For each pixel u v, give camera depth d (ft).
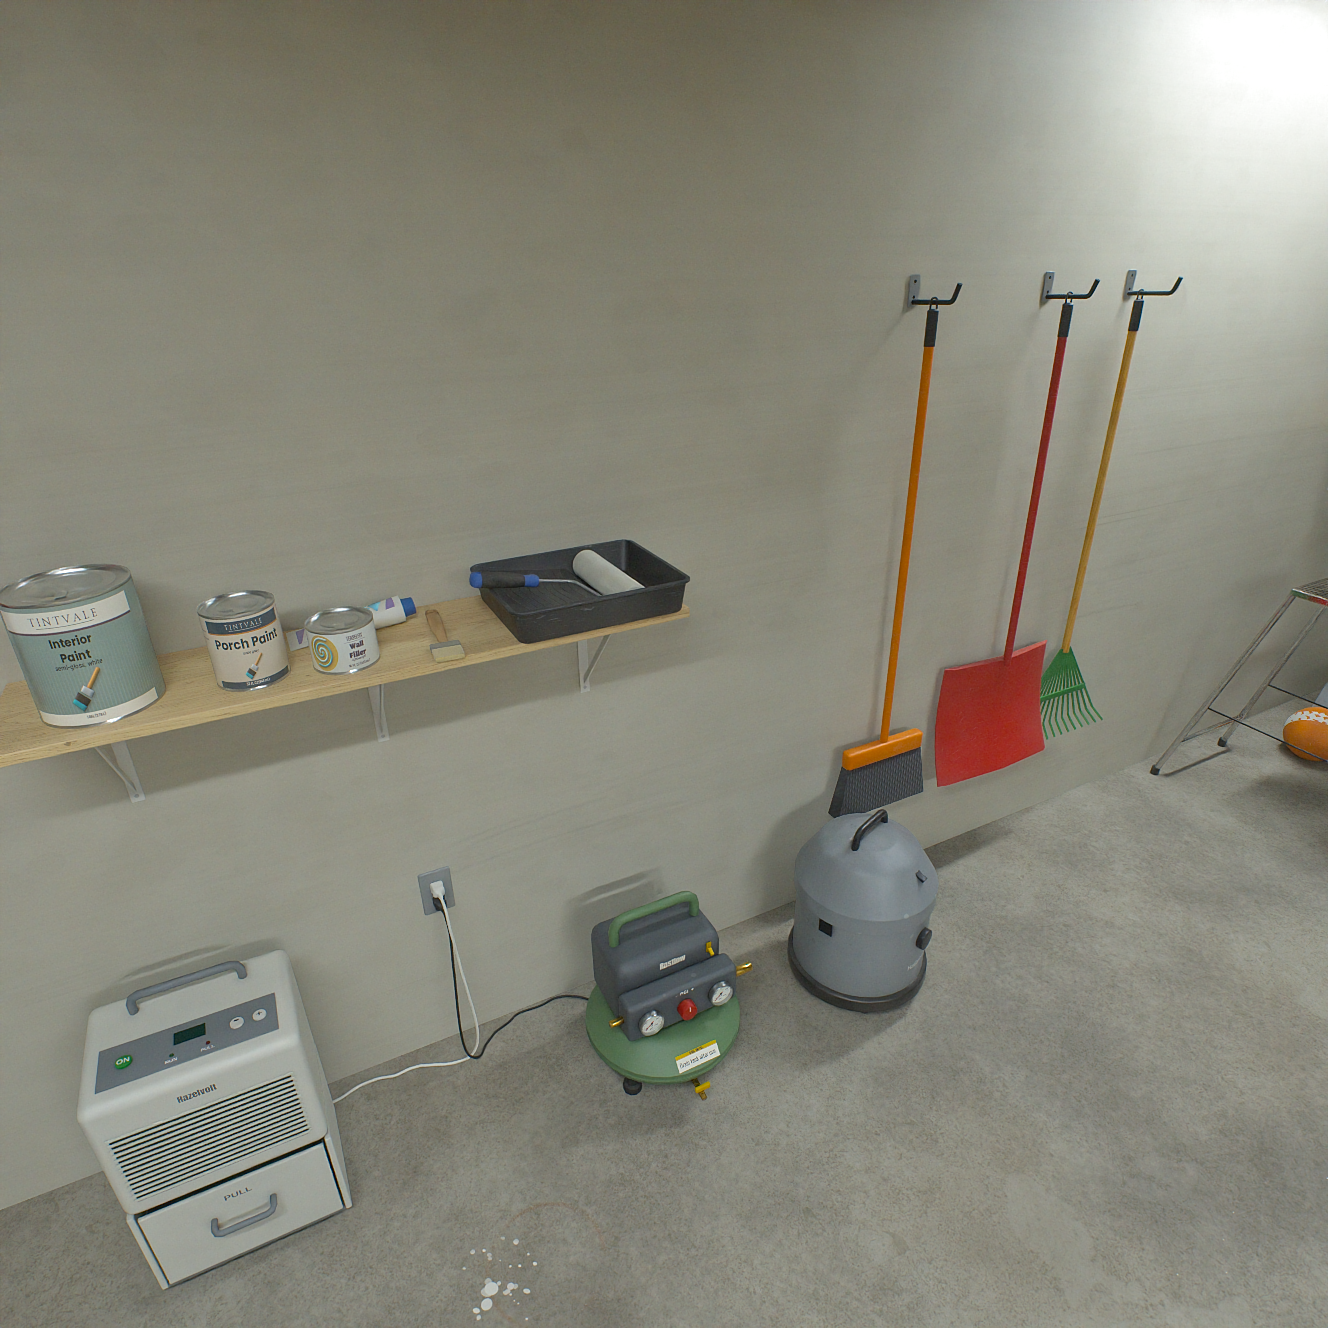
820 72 5.036
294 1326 4.854
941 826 8.702
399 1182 5.630
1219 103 6.602
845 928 6.343
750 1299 4.960
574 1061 6.475
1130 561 8.428
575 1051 6.557
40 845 4.707
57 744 3.767
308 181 4.082
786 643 6.714
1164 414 7.780
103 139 3.671
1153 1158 5.684
